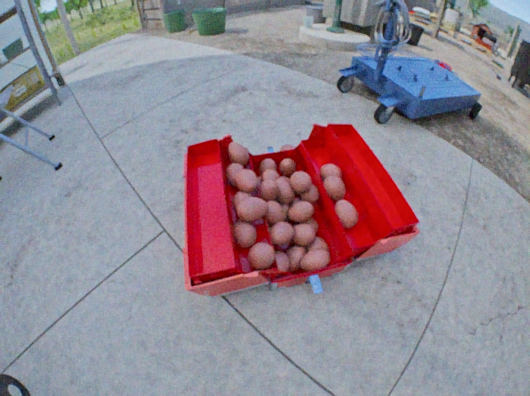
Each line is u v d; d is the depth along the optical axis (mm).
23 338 414
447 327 458
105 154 926
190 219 528
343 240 533
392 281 562
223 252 493
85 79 1646
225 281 433
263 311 534
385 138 950
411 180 791
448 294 516
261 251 466
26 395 283
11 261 577
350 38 1717
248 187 572
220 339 491
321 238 656
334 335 488
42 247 627
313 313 526
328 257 536
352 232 568
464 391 329
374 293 546
